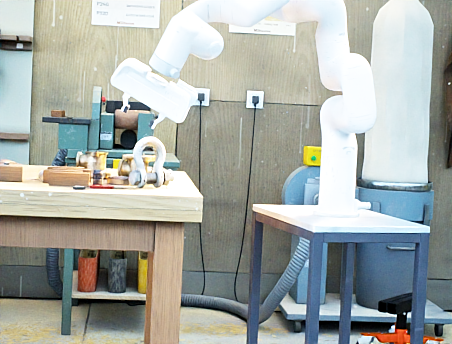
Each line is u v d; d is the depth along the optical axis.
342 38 2.587
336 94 5.116
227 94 5.066
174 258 2.414
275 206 2.817
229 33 5.047
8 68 4.940
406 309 4.205
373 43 4.740
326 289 5.177
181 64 2.356
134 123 4.379
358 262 4.798
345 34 2.596
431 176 5.188
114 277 4.387
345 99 2.533
